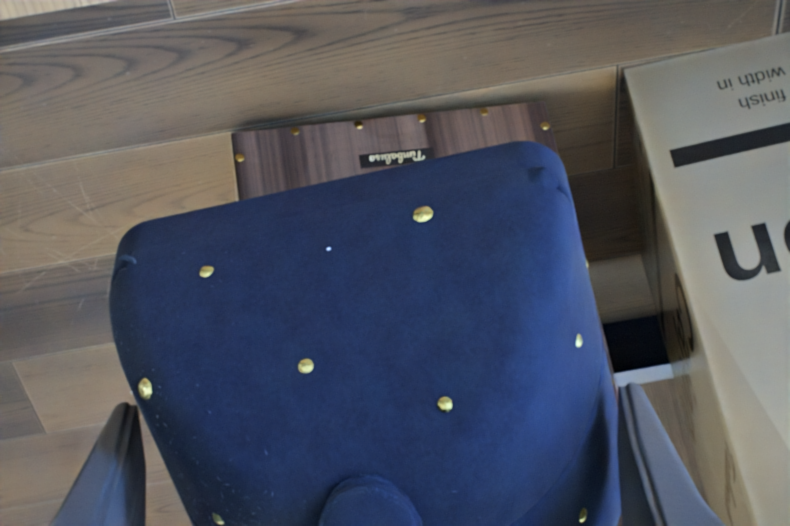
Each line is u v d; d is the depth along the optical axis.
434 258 0.231
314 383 0.226
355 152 1.660
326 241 0.236
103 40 1.563
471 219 0.233
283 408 0.226
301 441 0.225
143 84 1.618
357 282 0.231
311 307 0.230
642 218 1.843
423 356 0.225
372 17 1.593
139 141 1.681
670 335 1.805
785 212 1.586
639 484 0.230
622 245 1.946
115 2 1.528
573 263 0.233
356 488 0.220
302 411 0.225
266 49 1.605
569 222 0.235
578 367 0.236
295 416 0.225
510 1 1.603
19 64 1.571
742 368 1.511
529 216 0.231
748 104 1.656
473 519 0.228
